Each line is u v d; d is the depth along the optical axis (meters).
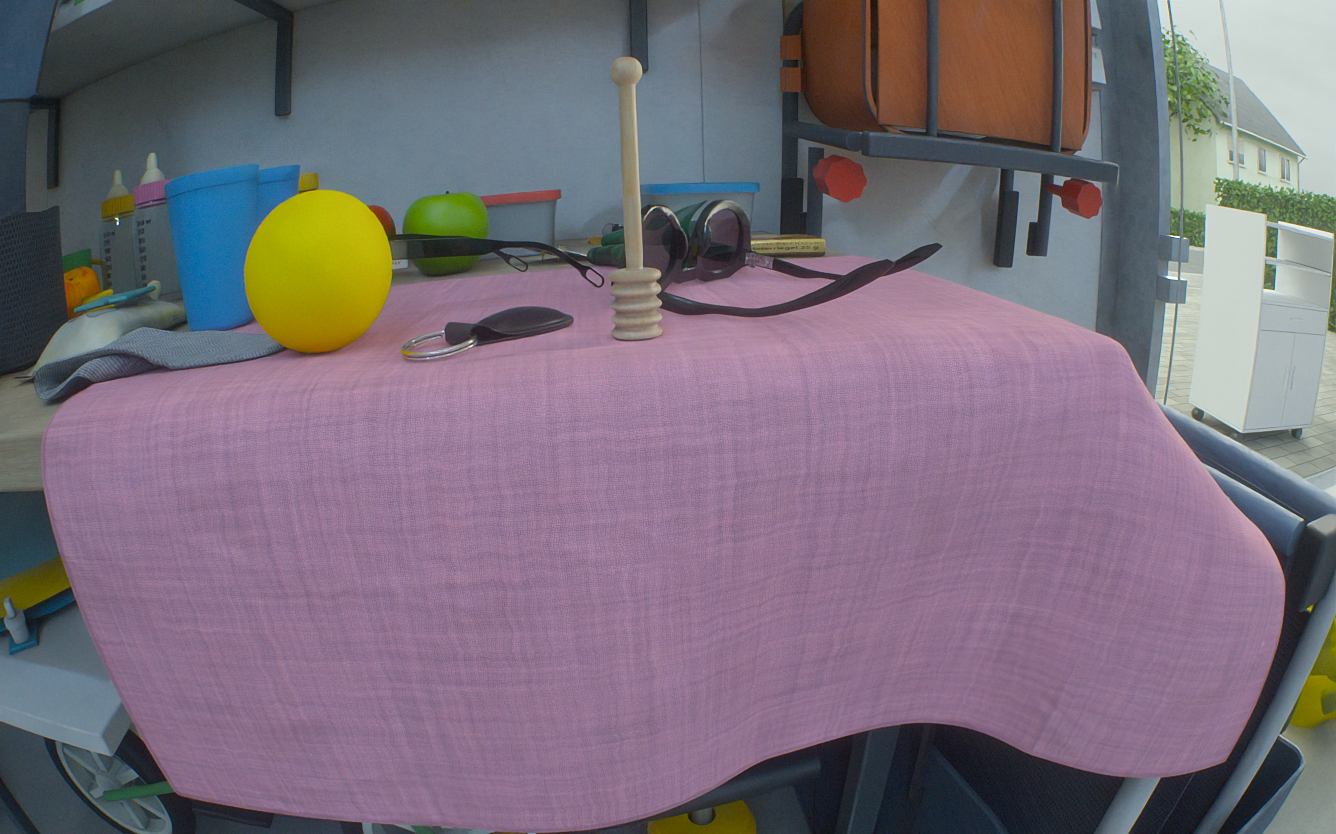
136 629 0.214
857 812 0.555
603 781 0.259
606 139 0.791
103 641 0.213
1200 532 0.250
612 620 0.237
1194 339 3.971
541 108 0.767
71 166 0.650
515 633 0.233
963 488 0.256
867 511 0.250
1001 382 0.247
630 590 0.235
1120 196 0.903
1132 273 0.906
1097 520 0.261
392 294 0.446
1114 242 0.926
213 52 0.658
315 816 0.255
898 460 0.244
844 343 0.249
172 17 0.522
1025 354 0.252
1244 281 2.001
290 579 0.218
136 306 0.370
